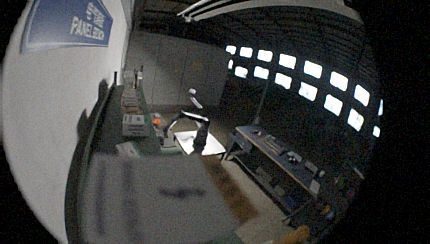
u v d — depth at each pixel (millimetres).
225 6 669
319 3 159
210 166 155
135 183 107
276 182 1781
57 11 83
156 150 421
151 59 3482
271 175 1806
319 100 13189
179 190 112
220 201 104
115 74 941
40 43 74
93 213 54
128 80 787
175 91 4191
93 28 331
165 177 126
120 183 100
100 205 66
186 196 107
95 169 102
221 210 93
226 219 82
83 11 196
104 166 112
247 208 93
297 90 17583
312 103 14599
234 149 2878
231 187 123
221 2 649
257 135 2202
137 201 88
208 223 78
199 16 1001
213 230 70
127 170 120
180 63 3883
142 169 128
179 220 78
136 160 138
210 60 4244
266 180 1839
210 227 73
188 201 101
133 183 106
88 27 281
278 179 1853
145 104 756
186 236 62
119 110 616
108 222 54
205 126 1701
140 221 68
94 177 92
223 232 67
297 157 1578
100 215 56
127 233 51
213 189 119
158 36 3281
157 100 4060
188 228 71
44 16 51
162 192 106
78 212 100
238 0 510
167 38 3407
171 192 108
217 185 125
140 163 136
